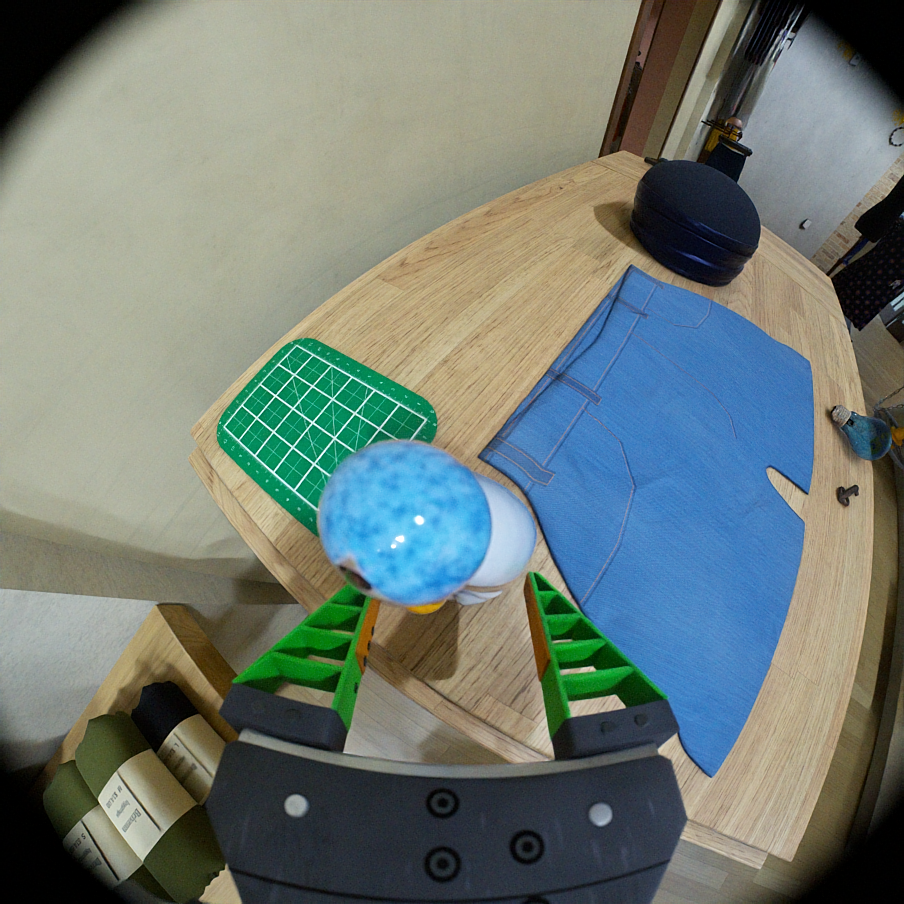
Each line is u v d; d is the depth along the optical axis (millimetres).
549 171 629
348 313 303
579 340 294
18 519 153
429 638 195
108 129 94
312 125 216
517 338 294
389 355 282
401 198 390
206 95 127
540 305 314
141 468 285
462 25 211
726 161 1762
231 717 64
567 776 57
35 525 171
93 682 224
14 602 124
